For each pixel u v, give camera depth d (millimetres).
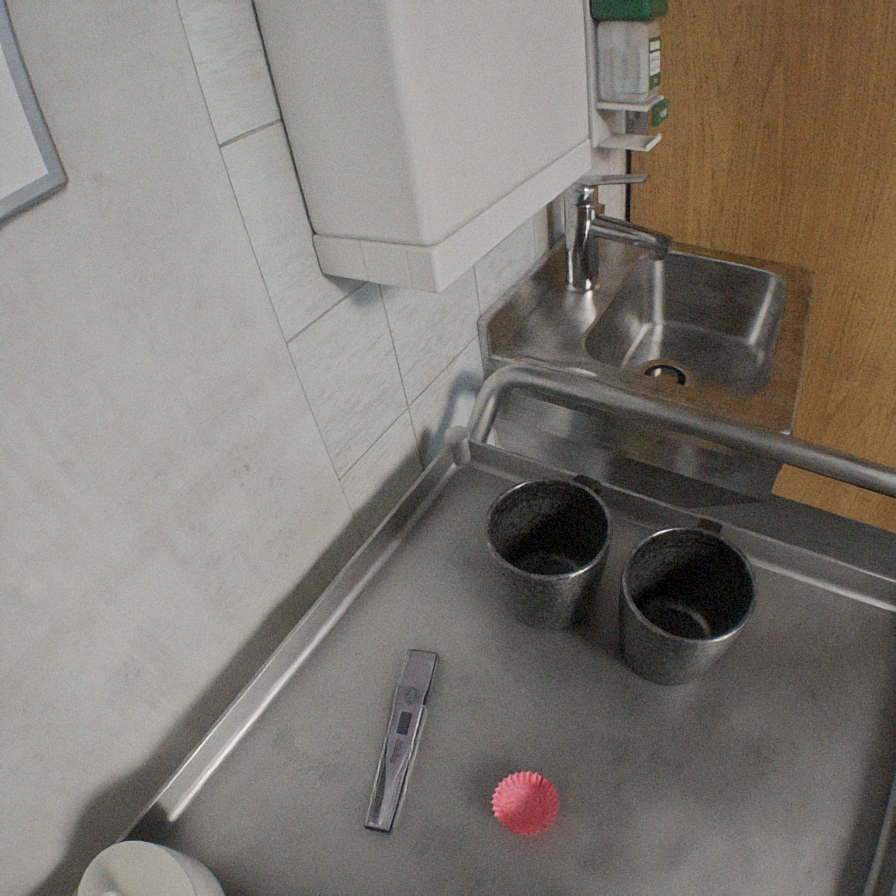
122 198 263
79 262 254
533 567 457
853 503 1118
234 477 397
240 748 373
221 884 297
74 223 244
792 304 673
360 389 495
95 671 323
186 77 266
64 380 266
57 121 216
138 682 358
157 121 263
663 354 823
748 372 769
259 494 424
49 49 196
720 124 806
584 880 284
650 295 855
